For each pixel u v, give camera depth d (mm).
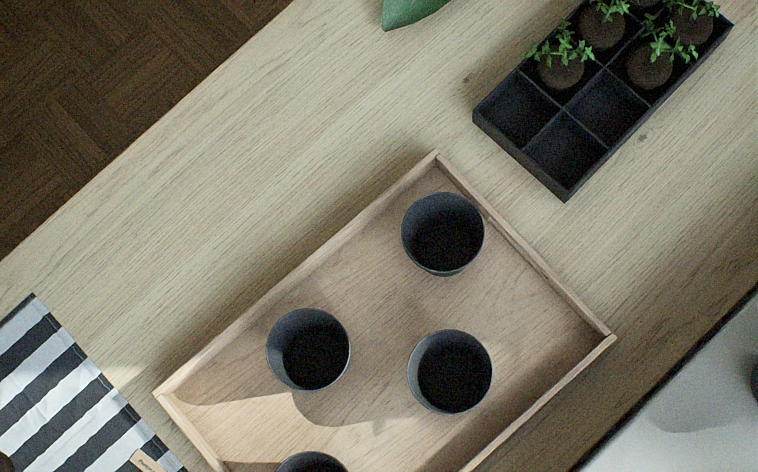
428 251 1155
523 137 1186
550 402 1121
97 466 1137
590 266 1151
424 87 1210
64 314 1179
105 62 2072
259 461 1122
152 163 1212
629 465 1014
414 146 1195
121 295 1179
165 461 1134
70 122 2048
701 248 1147
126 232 1195
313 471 1110
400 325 1145
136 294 1178
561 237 1161
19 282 1191
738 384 1025
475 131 1195
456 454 1110
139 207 1201
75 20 2097
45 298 1184
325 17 1238
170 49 2068
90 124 2044
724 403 1022
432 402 1102
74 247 1195
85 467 1138
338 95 1215
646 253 1150
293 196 1192
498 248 1156
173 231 1192
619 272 1148
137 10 2092
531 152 1182
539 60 1098
